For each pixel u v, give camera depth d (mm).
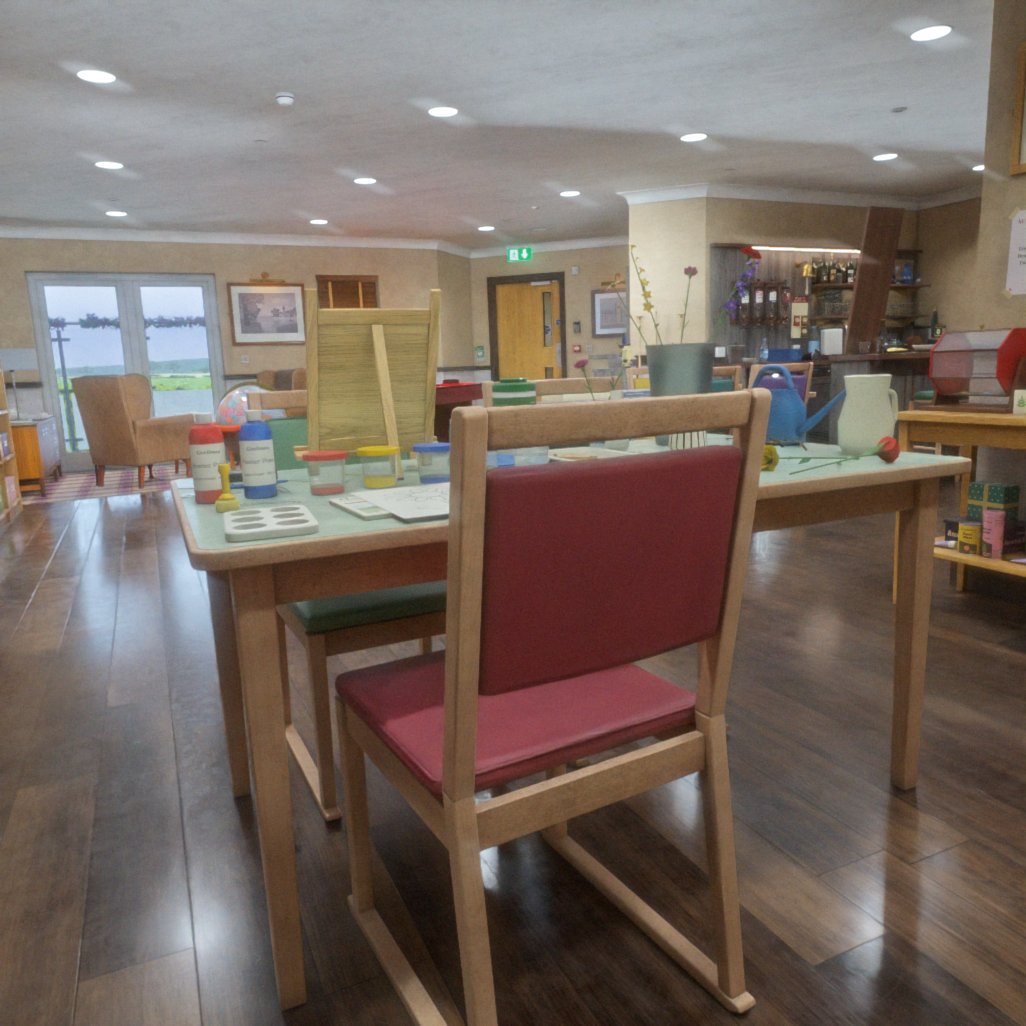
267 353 9106
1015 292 2966
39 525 5503
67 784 1939
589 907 1431
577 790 1059
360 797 1370
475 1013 975
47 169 5835
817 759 1925
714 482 1003
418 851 1616
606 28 3739
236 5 3368
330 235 9079
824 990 1224
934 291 8242
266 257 8953
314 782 1859
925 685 2327
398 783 1138
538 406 849
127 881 1555
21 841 1704
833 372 5941
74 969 1327
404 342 1704
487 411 826
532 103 4769
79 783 1942
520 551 884
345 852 1622
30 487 6795
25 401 8185
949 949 1299
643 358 7641
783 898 1436
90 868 1601
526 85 4459
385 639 1755
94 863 1617
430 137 5389
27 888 1545
